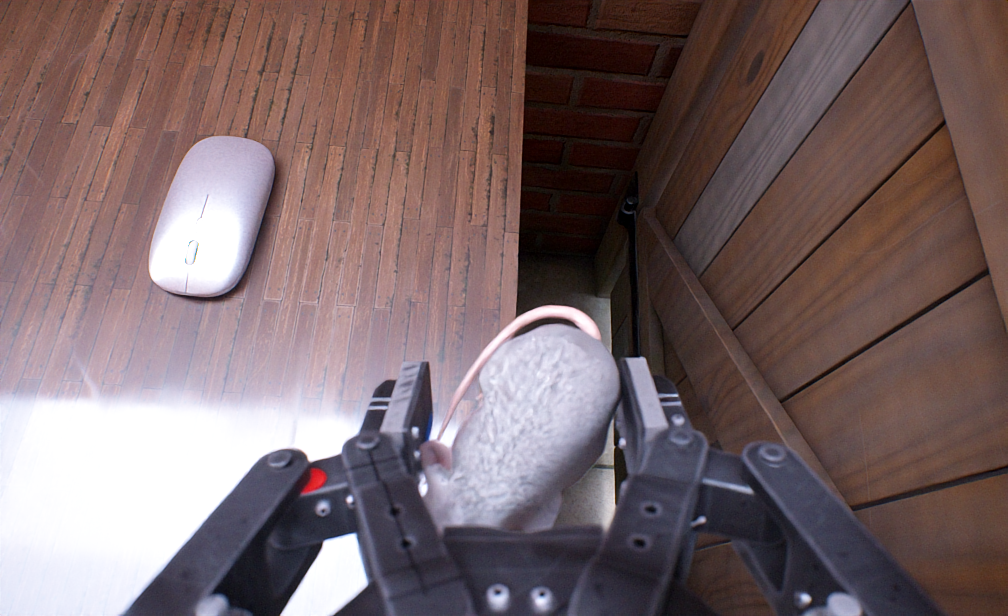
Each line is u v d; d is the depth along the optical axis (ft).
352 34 1.641
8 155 1.425
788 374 1.959
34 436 1.195
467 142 1.536
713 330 2.396
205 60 1.572
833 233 1.774
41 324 1.280
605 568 0.355
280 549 0.498
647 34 2.970
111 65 1.544
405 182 1.478
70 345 1.268
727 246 2.498
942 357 1.335
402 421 0.538
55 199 1.391
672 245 3.130
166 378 1.257
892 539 1.445
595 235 4.539
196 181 1.347
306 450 1.223
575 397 0.561
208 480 1.188
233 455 1.209
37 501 1.152
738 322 2.352
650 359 3.164
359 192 1.457
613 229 4.198
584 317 0.668
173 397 1.243
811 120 1.934
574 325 4.567
